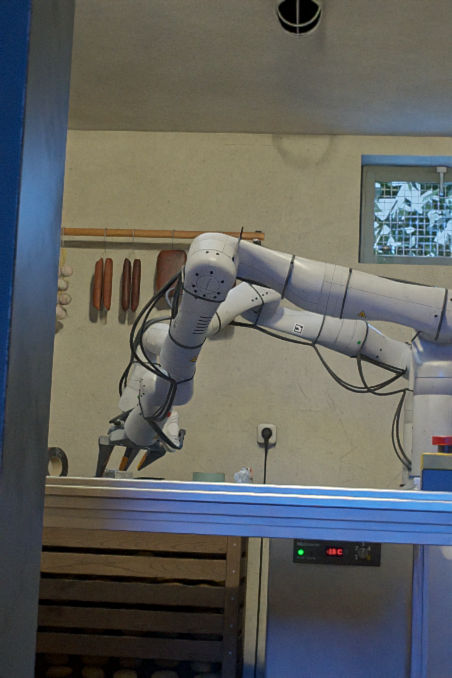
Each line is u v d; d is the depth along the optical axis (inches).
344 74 152.91
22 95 27.43
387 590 142.71
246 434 172.98
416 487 83.27
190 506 66.40
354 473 171.11
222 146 178.87
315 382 173.22
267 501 65.58
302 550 143.89
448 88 156.33
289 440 172.41
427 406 85.78
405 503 64.76
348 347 113.98
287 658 142.54
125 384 107.29
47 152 29.60
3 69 27.54
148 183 178.97
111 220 178.65
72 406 175.41
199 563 155.64
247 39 142.81
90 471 173.96
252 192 177.60
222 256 85.15
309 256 175.71
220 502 66.30
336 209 176.32
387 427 171.61
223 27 139.53
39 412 29.63
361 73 152.31
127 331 176.26
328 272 85.98
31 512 29.14
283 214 176.82
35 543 29.64
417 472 85.72
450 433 85.28
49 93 29.61
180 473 172.95
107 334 176.42
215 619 154.55
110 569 156.39
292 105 165.53
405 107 164.36
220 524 66.09
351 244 175.48
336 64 149.60
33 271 28.59
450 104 162.39
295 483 171.54
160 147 179.56
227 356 174.67
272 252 87.03
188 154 179.10
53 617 156.13
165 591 155.49
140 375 104.98
